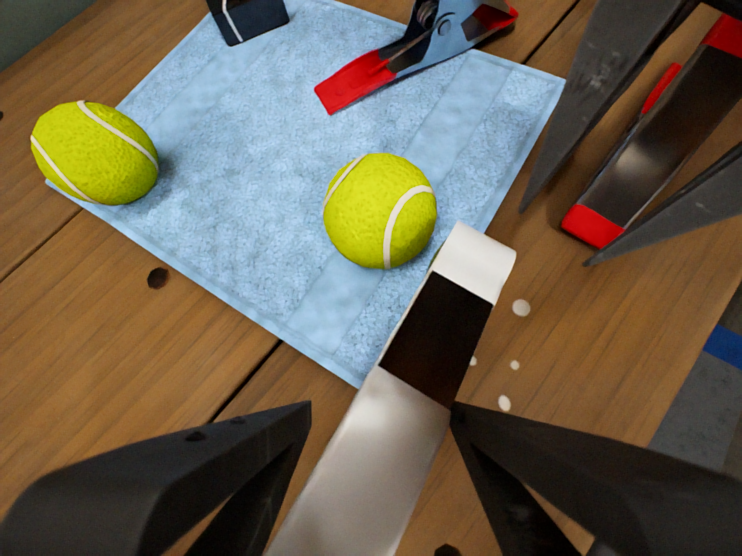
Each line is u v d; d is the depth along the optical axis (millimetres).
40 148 191
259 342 211
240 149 255
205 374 208
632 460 56
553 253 212
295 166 246
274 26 290
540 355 194
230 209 239
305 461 187
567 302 202
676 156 175
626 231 112
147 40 311
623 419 180
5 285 242
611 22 92
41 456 201
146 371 212
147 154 219
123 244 244
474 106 248
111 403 208
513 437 75
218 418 199
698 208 92
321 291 213
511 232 219
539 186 113
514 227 220
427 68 264
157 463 54
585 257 209
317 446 189
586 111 101
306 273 218
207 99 276
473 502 174
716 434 661
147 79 289
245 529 76
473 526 171
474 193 225
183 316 222
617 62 94
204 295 225
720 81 167
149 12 324
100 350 219
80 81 302
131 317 225
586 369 189
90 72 304
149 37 312
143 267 236
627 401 182
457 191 227
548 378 189
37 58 317
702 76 169
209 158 255
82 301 232
